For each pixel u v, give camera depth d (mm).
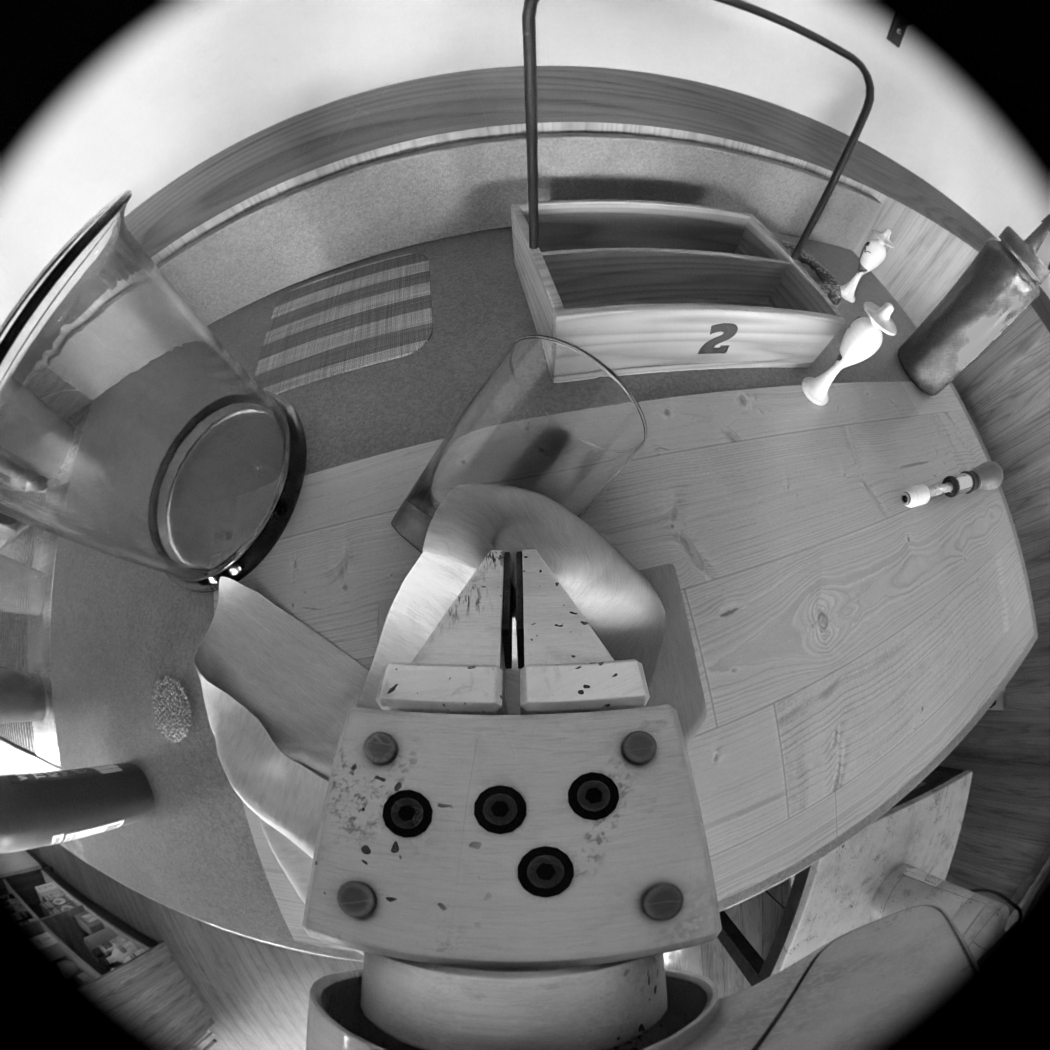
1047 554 330
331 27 92
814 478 221
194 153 143
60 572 223
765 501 217
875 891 202
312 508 227
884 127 140
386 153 226
